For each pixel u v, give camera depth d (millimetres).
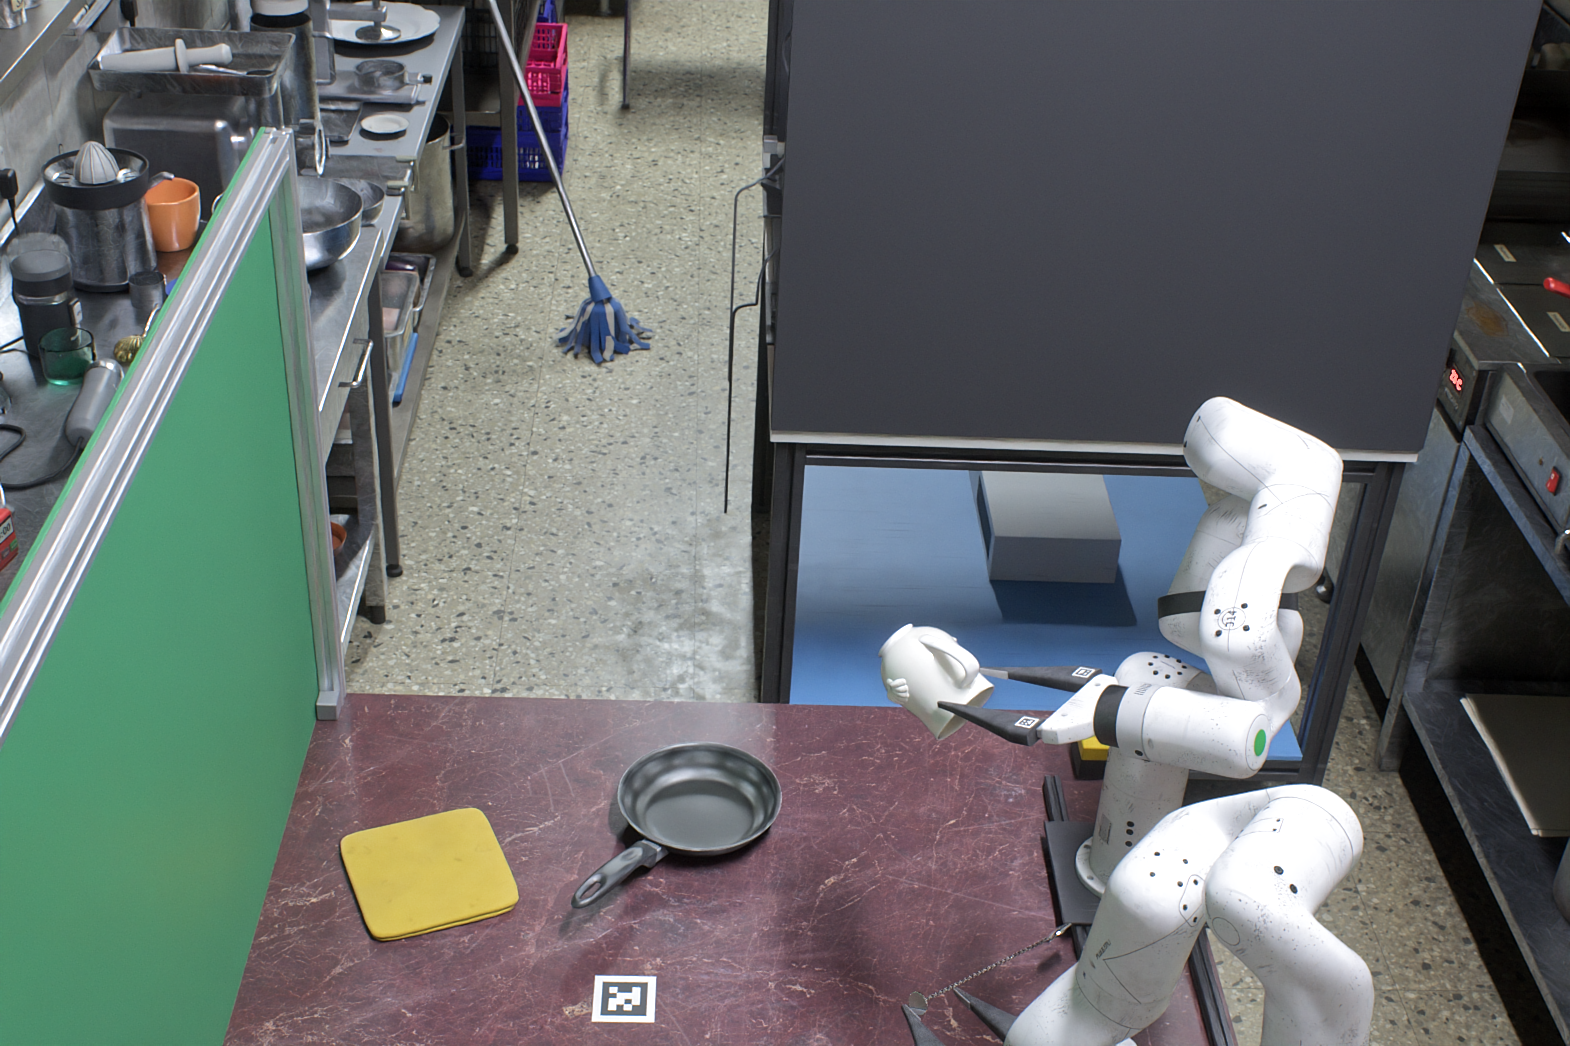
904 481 4161
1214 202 2842
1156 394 3018
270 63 3754
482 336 5117
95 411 2896
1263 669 1839
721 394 4923
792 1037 2154
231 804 2111
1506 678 3743
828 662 3609
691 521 4422
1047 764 2572
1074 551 3832
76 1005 1593
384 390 3930
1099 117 2766
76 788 1577
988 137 2779
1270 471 2004
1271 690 1859
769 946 2268
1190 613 2175
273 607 2291
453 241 5128
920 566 3892
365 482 3835
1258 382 3011
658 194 5948
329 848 2368
